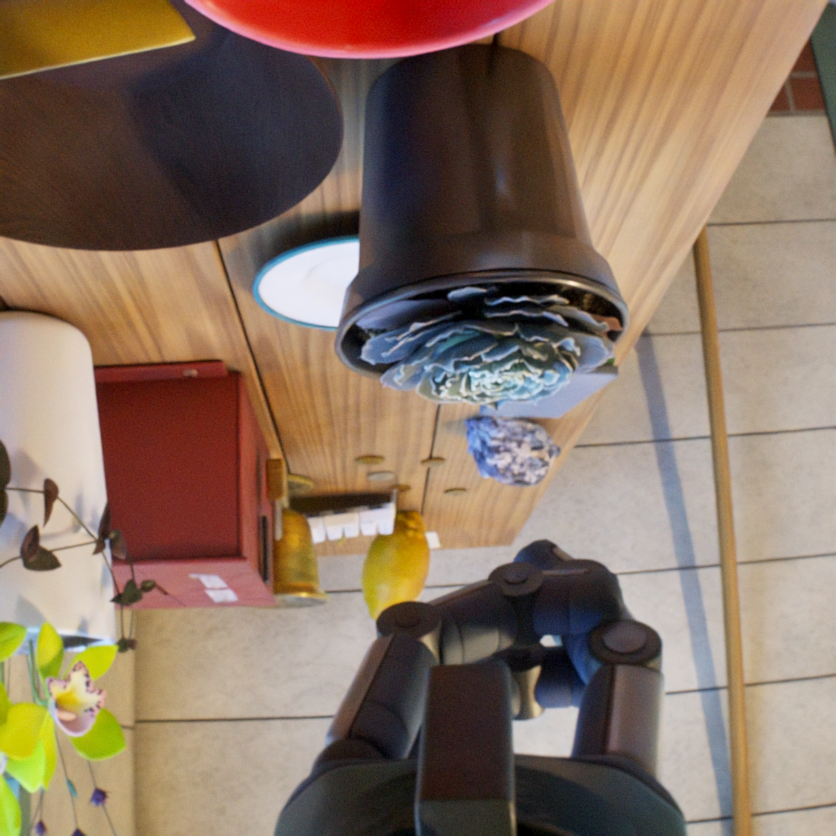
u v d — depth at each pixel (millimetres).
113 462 767
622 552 1636
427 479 1120
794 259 1769
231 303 673
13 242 583
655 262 637
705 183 548
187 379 783
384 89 448
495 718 165
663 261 636
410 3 264
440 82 429
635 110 483
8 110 436
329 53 264
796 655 1567
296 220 573
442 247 394
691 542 1633
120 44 314
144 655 1629
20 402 634
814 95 1864
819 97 1862
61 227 461
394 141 432
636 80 461
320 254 576
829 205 1795
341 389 831
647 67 452
